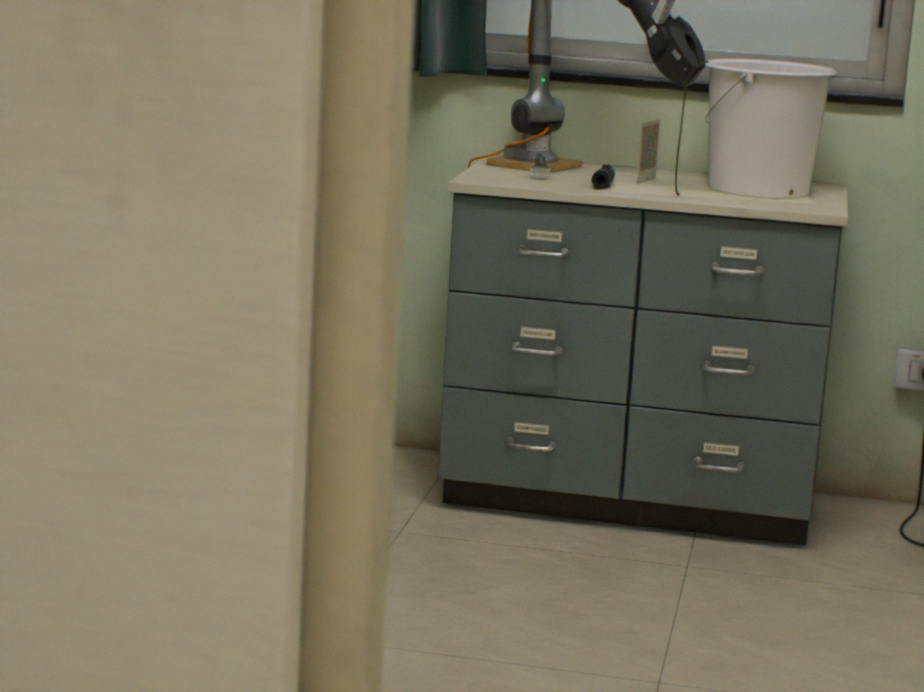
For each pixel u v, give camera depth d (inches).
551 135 169.62
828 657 134.80
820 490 172.13
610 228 152.80
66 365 61.25
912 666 134.06
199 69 58.17
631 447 156.56
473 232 155.07
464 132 171.09
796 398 152.98
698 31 166.99
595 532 158.15
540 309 155.43
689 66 149.91
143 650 63.02
